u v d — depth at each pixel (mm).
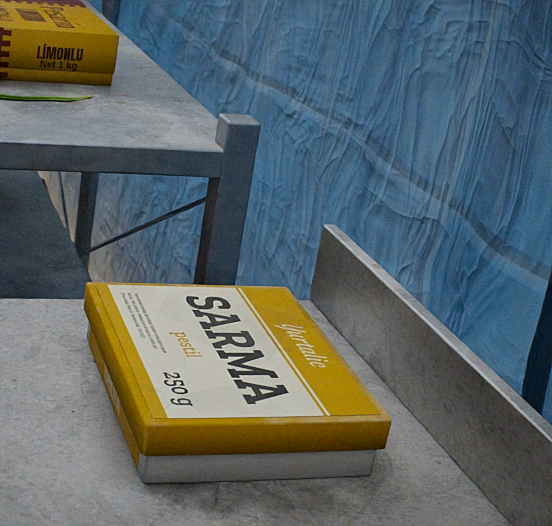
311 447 689
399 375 826
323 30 1674
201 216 2146
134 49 1536
